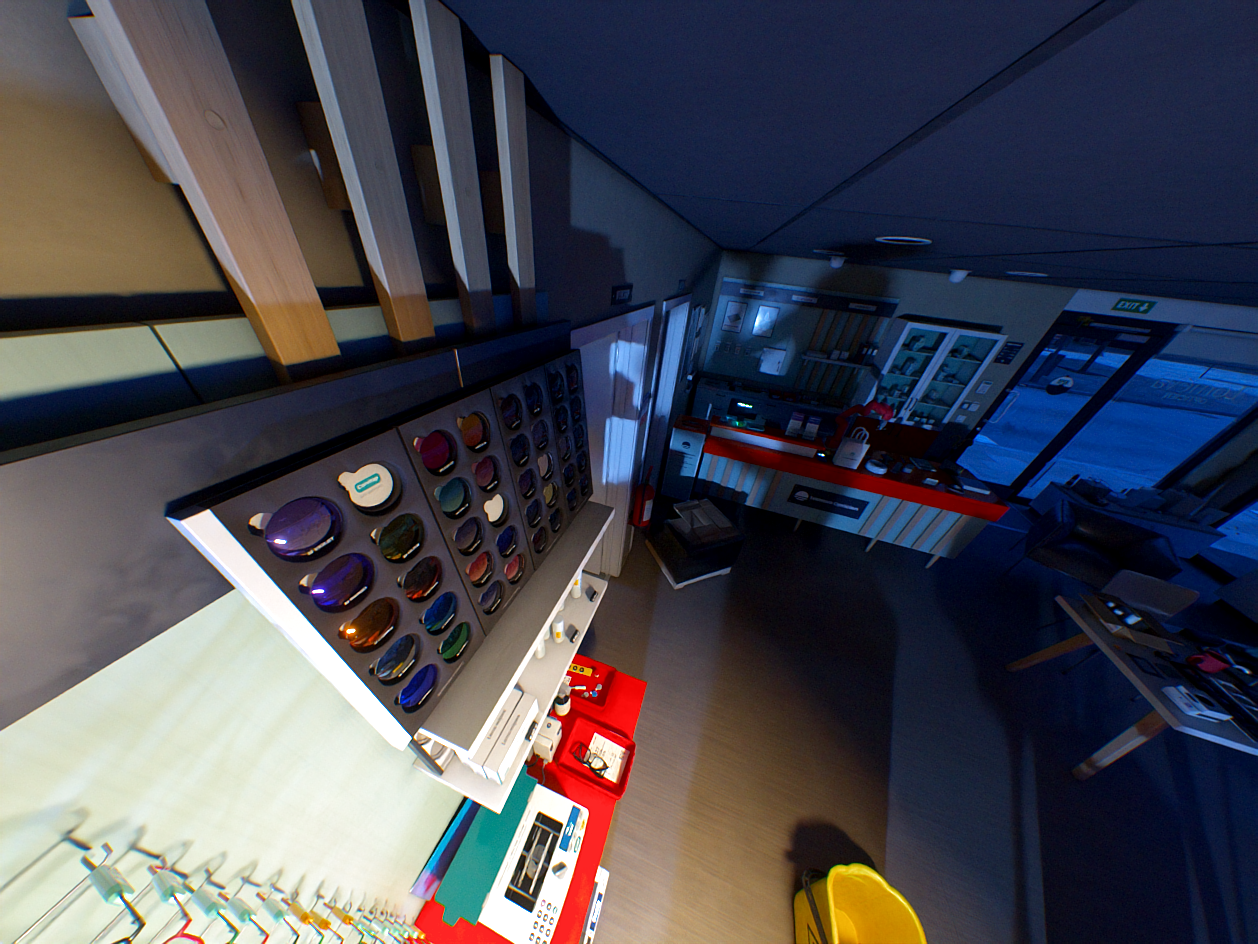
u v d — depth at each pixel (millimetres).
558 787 1145
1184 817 1881
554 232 773
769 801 1758
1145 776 2031
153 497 238
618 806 1683
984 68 369
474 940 878
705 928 1400
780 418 4599
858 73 404
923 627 2774
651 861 1541
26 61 208
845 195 965
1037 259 1780
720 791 1772
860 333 4170
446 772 699
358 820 595
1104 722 2275
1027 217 964
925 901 1523
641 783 1766
